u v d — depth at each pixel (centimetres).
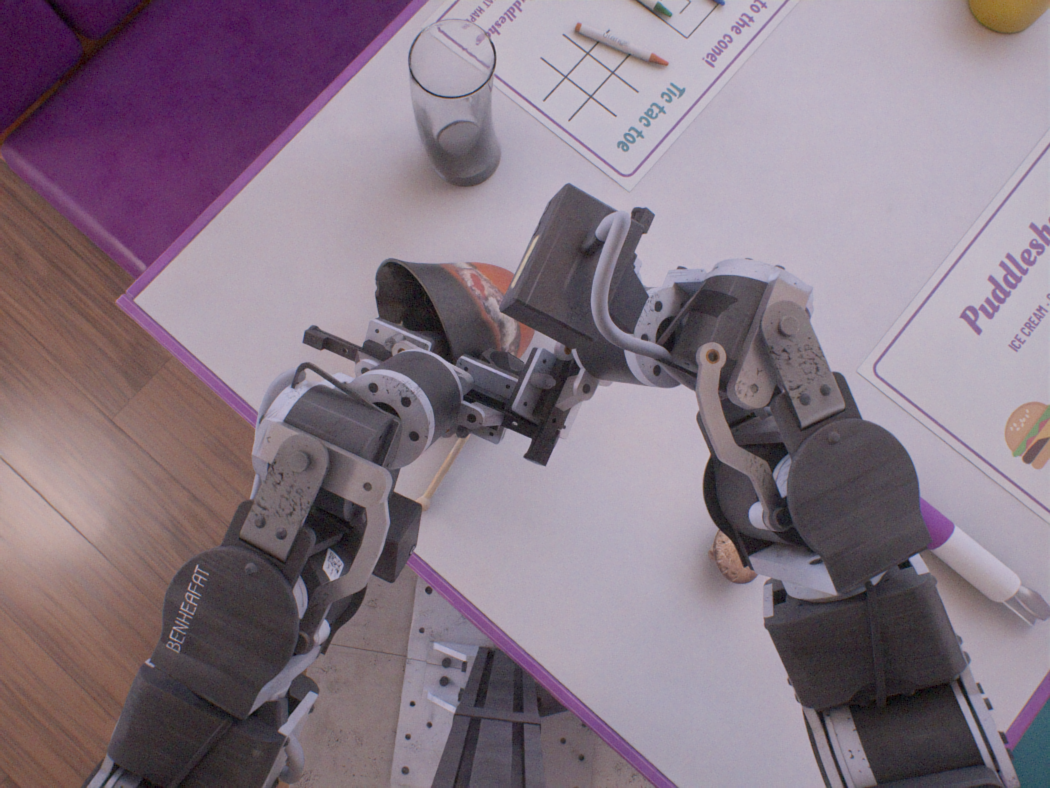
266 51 101.4
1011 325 65.1
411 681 85.0
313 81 100.6
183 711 35.0
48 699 130.2
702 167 67.6
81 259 143.8
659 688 60.0
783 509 34.2
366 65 69.2
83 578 133.7
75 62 99.9
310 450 33.1
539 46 69.5
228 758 35.0
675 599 61.1
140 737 35.6
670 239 66.4
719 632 60.7
